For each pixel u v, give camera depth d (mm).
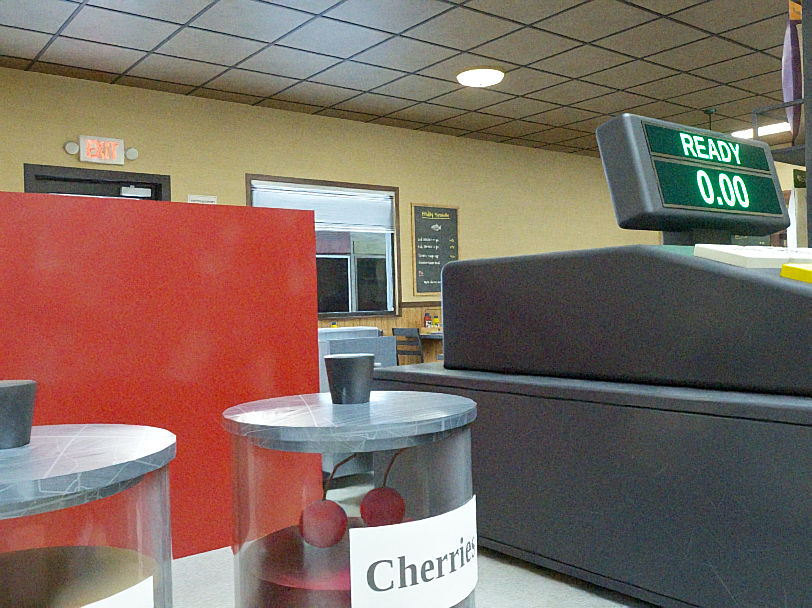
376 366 649
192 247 485
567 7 4653
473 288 501
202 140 6411
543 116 7428
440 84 6230
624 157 558
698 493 350
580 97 6760
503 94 6589
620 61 5755
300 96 6470
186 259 483
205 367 489
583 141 8676
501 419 449
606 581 392
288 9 4549
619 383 411
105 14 4557
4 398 225
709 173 607
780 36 5293
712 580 346
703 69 6020
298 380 532
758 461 327
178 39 5016
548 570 438
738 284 358
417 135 7869
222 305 497
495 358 486
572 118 7545
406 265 7755
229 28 4844
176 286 478
